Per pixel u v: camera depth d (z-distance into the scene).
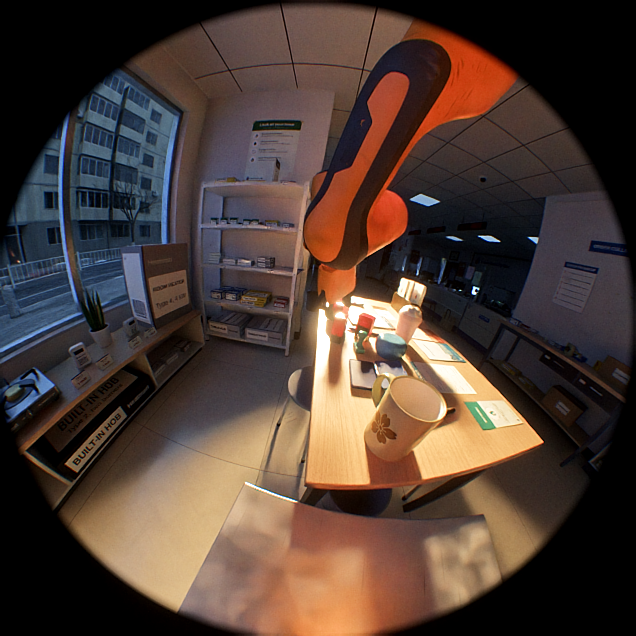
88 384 0.436
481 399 0.362
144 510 0.339
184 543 0.296
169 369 1.092
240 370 1.381
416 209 3.825
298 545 0.126
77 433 0.342
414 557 0.101
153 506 0.373
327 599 0.065
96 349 0.631
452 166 1.544
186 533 0.335
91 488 0.277
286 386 1.311
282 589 0.073
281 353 1.711
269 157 1.234
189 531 0.347
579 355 0.673
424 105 0.058
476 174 1.450
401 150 0.093
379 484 0.190
